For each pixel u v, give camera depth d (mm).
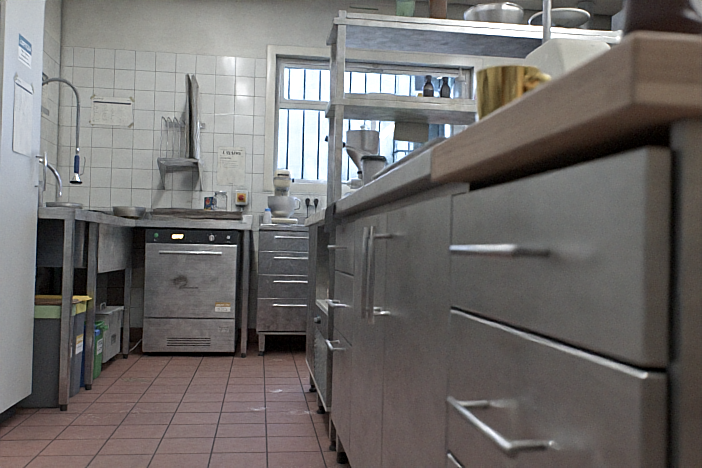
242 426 2794
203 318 4494
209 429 2736
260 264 4559
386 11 5371
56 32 4921
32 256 2896
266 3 5244
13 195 2654
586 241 554
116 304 5056
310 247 3422
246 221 5177
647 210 471
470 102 2564
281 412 3045
